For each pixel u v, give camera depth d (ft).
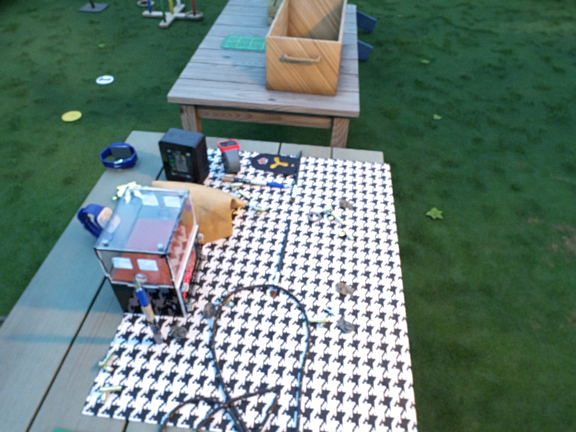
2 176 5.569
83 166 5.845
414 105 7.383
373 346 1.921
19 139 6.266
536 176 6.029
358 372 1.828
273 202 2.600
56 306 2.017
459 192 5.708
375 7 11.047
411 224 5.230
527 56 9.155
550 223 5.328
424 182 5.838
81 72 7.890
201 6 10.723
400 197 5.591
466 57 8.974
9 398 1.694
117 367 1.806
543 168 6.176
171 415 1.658
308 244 2.359
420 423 3.514
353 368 1.841
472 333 4.149
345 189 2.712
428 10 11.107
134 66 8.130
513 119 7.166
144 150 2.950
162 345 1.889
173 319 1.987
